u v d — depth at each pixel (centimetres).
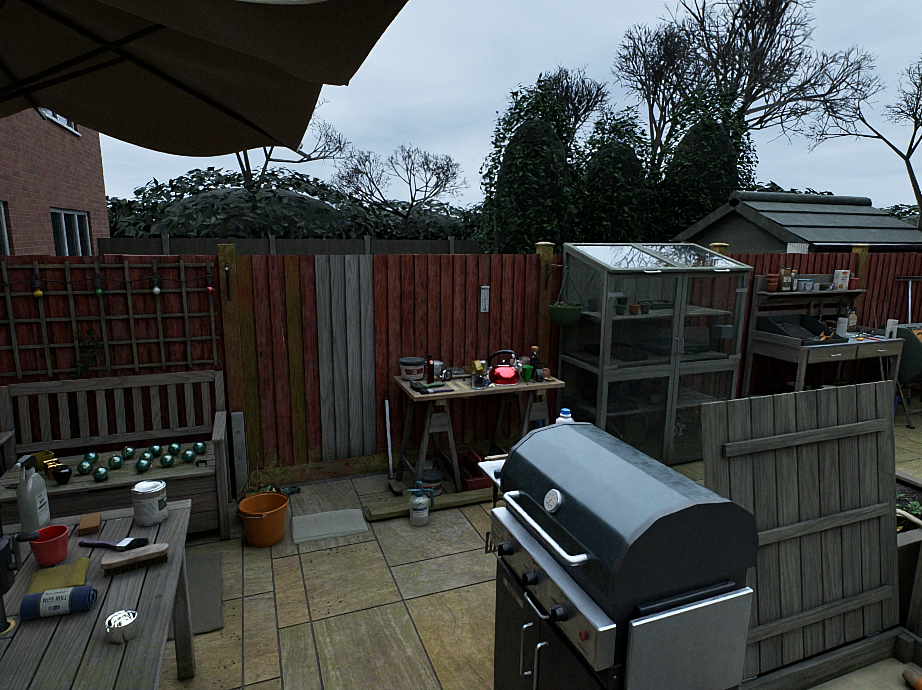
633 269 392.4
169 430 356.4
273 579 295.8
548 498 168.1
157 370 358.7
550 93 1004.1
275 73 156.2
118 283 342.5
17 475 312.3
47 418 333.2
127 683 133.6
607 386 406.6
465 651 245.9
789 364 565.9
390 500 383.3
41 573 174.7
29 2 144.7
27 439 330.2
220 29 120.3
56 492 294.1
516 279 438.4
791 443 204.6
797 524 207.0
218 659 239.6
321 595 282.6
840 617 217.7
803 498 209.9
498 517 193.4
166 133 209.7
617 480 158.8
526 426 396.4
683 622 144.2
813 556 212.1
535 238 993.4
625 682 142.1
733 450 194.7
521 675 180.6
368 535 338.8
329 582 293.1
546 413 400.5
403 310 409.9
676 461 444.6
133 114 197.8
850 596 219.6
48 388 332.2
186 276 354.8
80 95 185.0
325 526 346.9
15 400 334.6
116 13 140.3
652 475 159.7
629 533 140.0
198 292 359.8
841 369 596.8
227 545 326.2
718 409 194.7
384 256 398.6
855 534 220.3
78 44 165.1
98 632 150.6
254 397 383.9
